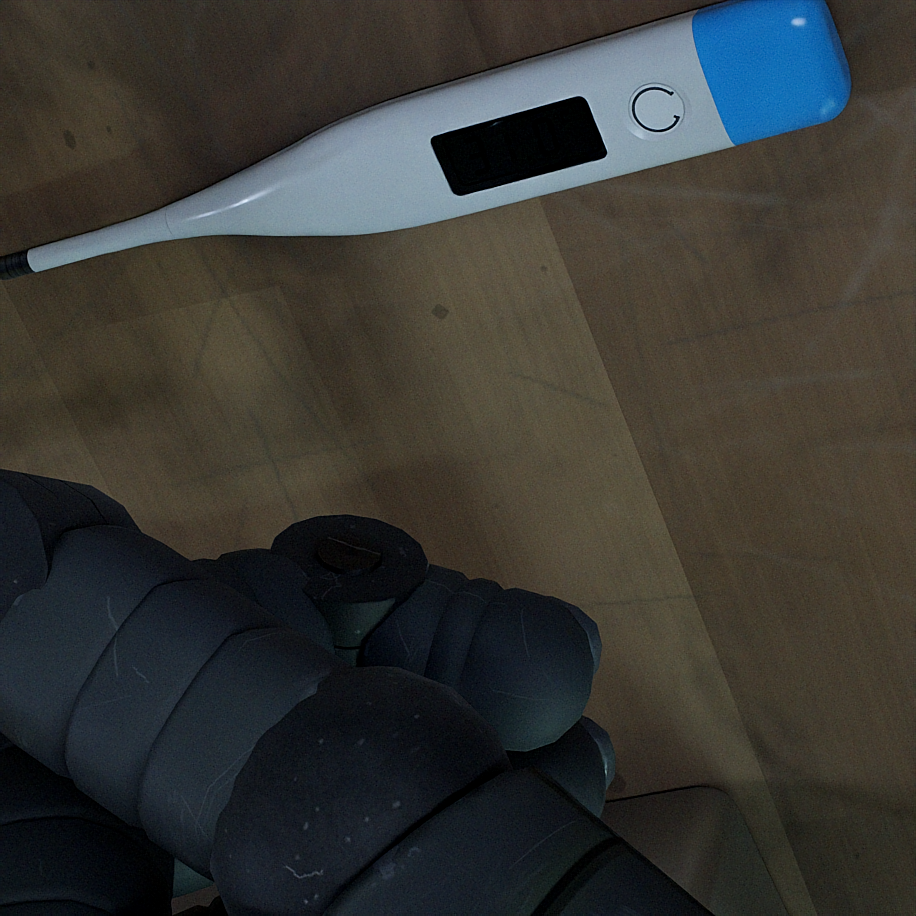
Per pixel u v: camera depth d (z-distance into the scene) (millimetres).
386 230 334
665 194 330
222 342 361
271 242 350
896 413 341
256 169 336
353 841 164
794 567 360
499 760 172
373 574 218
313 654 176
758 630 368
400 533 224
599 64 312
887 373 338
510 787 167
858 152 320
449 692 174
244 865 167
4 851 181
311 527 223
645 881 164
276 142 340
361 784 165
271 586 214
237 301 357
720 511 357
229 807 169
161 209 346
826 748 377
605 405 352
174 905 419
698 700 378
